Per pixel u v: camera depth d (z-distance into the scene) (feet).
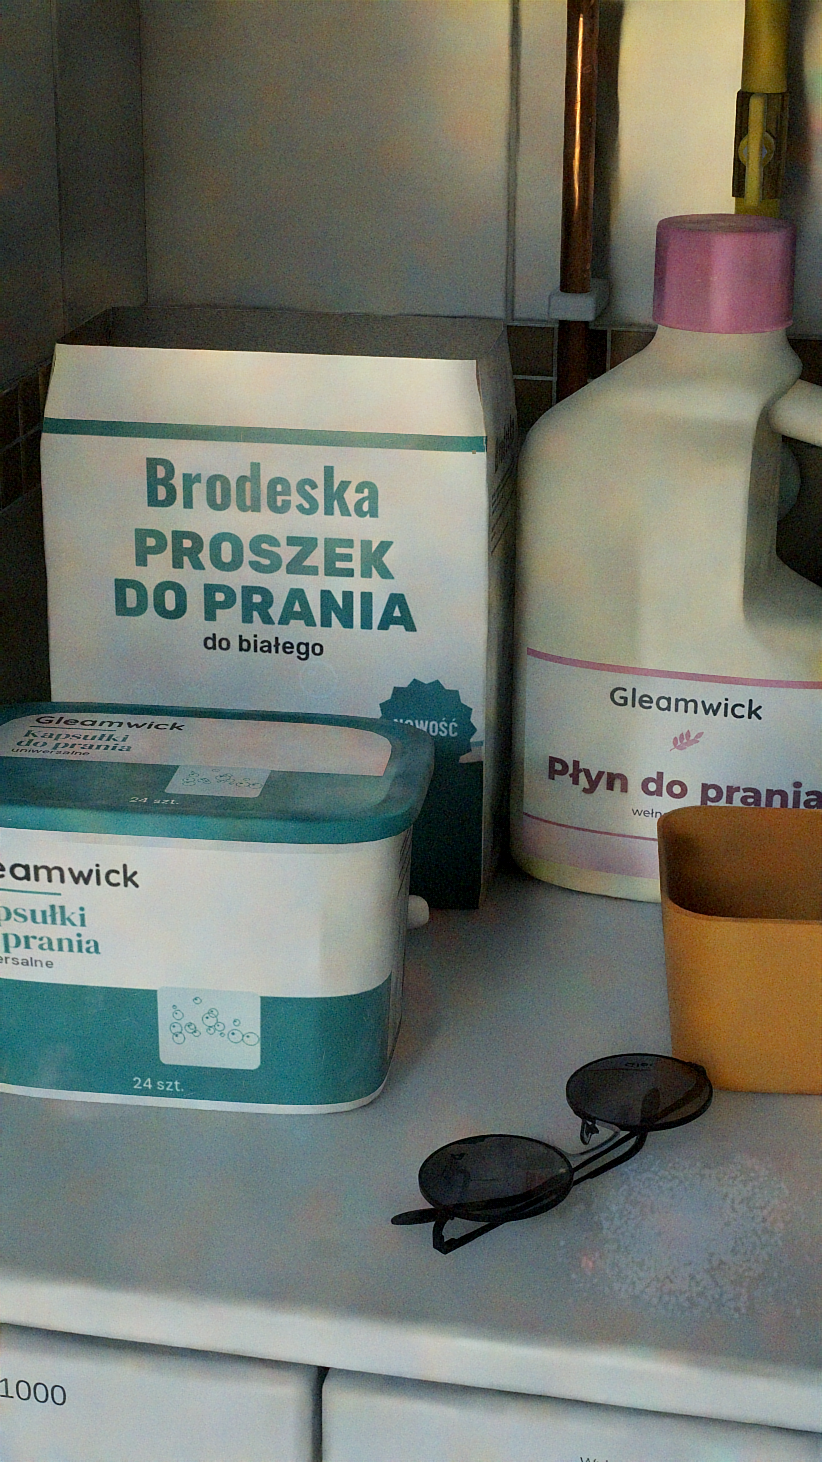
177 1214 2.695
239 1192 2.740
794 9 3.796
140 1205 2.712
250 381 3.257
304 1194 2.737
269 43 3.985
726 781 3.380
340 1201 2.723
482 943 3.360
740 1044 2.918
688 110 3.880
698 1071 2.867
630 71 3.879
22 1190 2.741
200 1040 2.876
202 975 2.844
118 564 3.359
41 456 3.328
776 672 3.313
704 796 3.395
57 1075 2.919
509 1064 3.030
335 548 3.302
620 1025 3.131
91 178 3.846
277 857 2.777
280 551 3.315
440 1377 2.513
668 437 3.266
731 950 2.862
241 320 3.529
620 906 3.479
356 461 3.258
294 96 4.006
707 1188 2.755
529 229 3.996
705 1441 2.465
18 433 3.627
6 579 3.632
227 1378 2.564
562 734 3.440
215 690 3.398
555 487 3.333
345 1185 2.756
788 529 4.073
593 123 3.782
